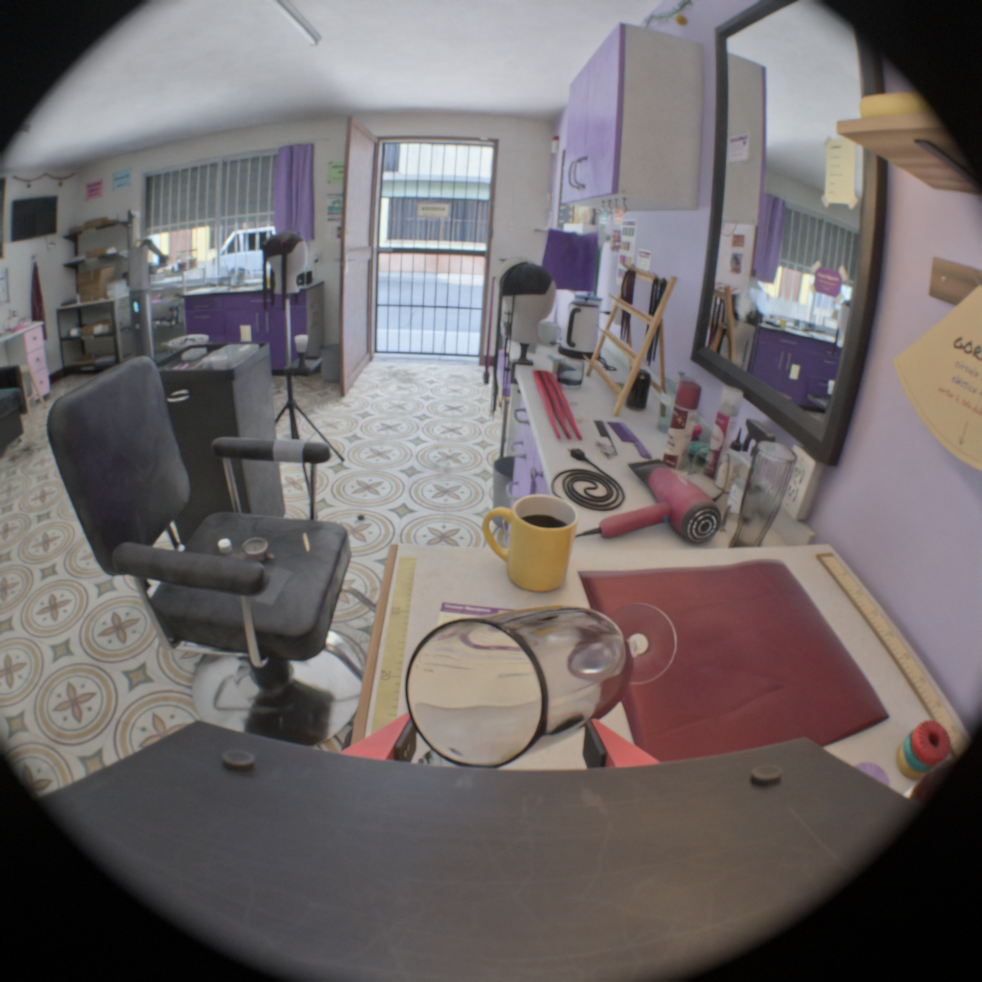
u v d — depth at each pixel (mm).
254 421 1714
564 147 3277
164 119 2731
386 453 2941
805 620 531
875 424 633
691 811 59
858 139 390
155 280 3471
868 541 633
